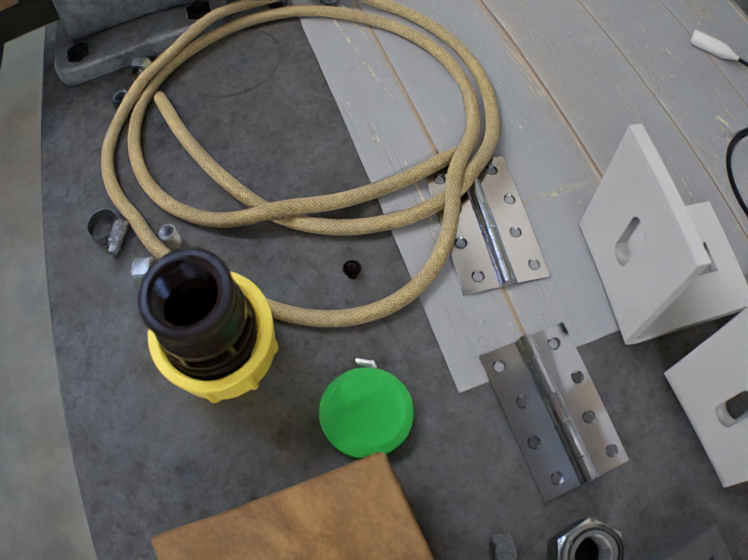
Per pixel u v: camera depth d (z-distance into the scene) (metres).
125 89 0.429
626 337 0.332
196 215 0.377
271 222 0.386
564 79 0.439
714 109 0.432
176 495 0.313
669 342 0.349
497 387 0.337
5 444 1.189
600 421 0.327
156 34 0.442
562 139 0.413
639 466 0.317
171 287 0.285
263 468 0.320
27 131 1.578
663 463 0.317
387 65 0.443
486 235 0.373
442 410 0.334
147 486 0.314
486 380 0.340
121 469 0.318
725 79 0.448
